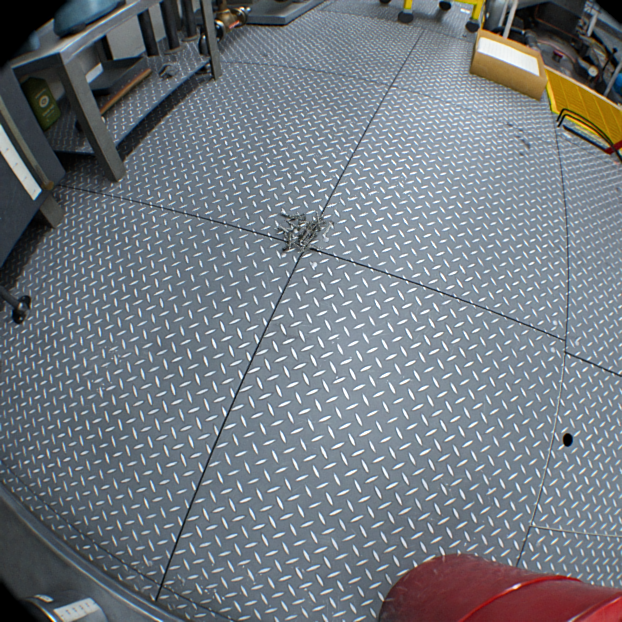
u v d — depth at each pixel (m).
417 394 0.627
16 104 0.445
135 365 0.631
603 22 2.540
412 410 0.616
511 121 0.968
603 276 0.745
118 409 0.596
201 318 0.671
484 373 0.644
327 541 0.527
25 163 0.556
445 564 0.456
